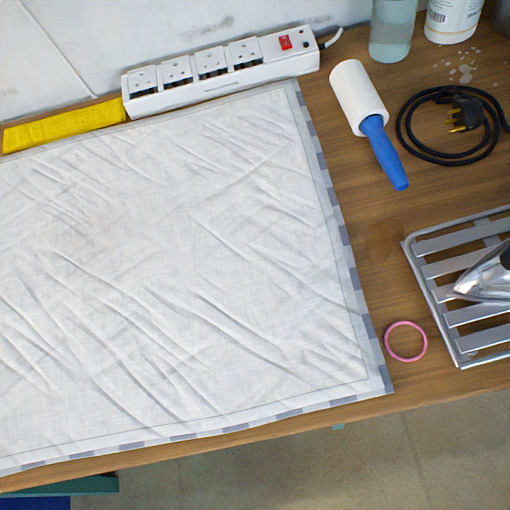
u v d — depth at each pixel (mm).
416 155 646
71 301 623
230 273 601
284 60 719
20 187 725
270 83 754
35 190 717
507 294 508
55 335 605
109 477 1226
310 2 746
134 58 778
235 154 682
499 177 615
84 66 774
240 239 620
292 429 525
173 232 643
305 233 608
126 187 690
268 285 585
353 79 663
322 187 633
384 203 627
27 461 540
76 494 1087
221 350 559
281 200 635
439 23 699
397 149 660
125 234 655
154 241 642
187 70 745
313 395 520
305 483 1199
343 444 1223
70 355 590
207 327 575
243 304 580
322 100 721
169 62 760
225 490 1222
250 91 730
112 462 541
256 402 527
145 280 618
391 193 632
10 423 564
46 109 836
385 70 726
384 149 619
